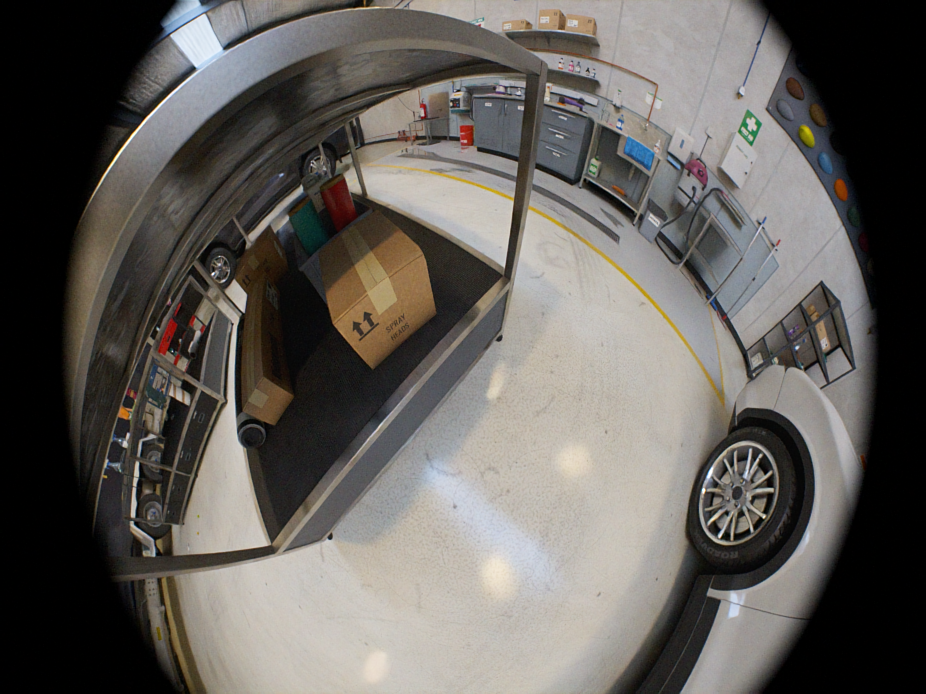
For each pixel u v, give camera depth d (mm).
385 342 414
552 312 903
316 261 427
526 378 758
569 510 522
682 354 778
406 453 635
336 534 458
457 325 484
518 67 126
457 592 401
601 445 617
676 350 794
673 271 1226
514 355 804
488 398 727
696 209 797
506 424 682
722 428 467
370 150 3786
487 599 385
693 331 869
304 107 105
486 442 655
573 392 725
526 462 618
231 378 711
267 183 1380
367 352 386
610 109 1001
